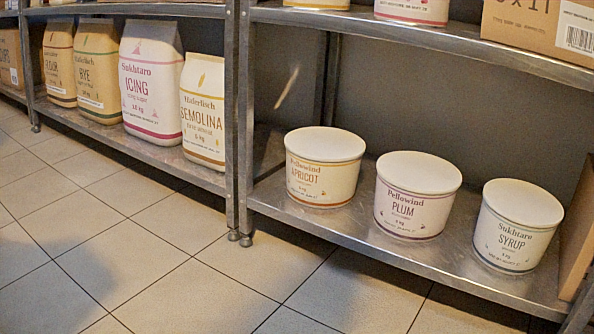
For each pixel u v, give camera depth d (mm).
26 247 1051
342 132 1144
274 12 850
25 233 1112
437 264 862
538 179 1106
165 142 1334
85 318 850
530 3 591
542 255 810
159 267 1056
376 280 1060
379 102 1332
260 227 1263
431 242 938
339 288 1029
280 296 994
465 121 1188
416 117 1278
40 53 2035
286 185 1122
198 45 1686
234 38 937
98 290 944
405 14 717
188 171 1204
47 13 1422
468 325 899
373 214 1020
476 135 1183
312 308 960
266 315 931
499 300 779
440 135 1252
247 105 982
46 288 916
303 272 1082
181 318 898
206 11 952
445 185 888
